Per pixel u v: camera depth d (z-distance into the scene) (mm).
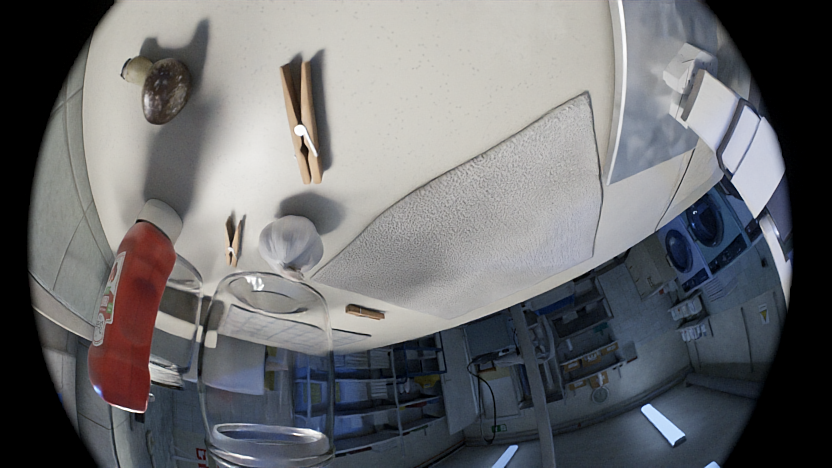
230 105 81
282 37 63
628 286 2645
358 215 171
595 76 83
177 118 72
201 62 55
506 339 1316
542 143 124
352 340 496
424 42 77
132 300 67
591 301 2678
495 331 1388
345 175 138
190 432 792
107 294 53
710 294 695
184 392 964
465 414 3300
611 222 225
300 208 155
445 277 272
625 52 55
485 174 144
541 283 363
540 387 1018
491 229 201
